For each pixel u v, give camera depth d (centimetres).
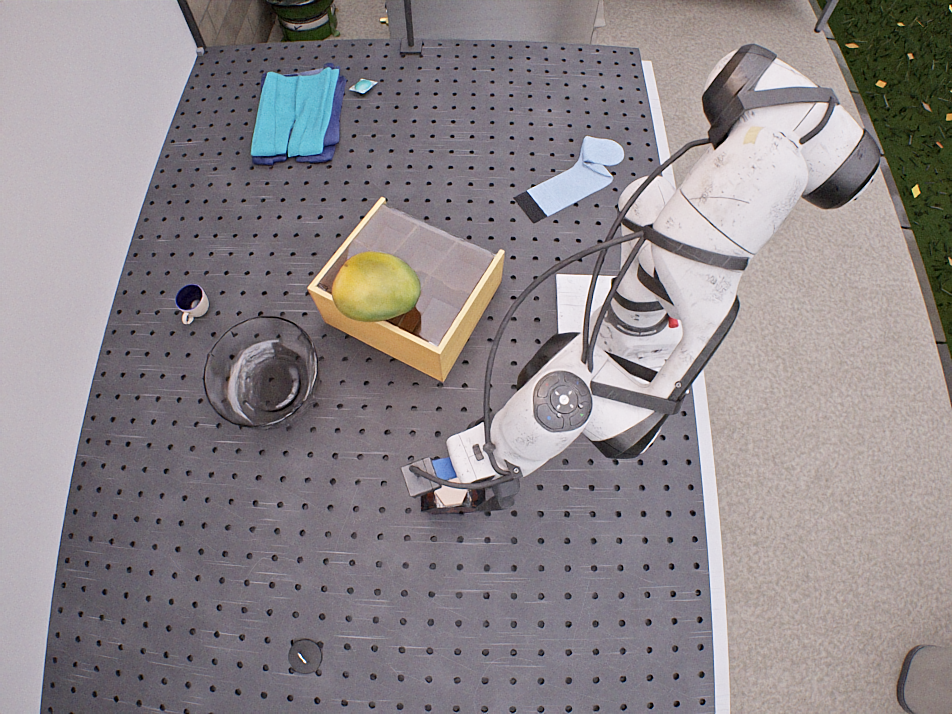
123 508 107.8
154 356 120.5
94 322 118.4
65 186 105.2
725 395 200.5
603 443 71.4
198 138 144.2
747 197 54.2
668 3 283.9
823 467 190.4
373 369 120.1
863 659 164.8
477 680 97.6
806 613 171.5
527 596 103.5
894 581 174.5
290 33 261.0
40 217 98.4
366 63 154.6
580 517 109.1
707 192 56.2
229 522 107.5
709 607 102.5
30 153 93.5
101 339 121.3
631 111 148.9
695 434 115.5
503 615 102.1
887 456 191.7
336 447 113.7
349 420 115.9
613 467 112.9
